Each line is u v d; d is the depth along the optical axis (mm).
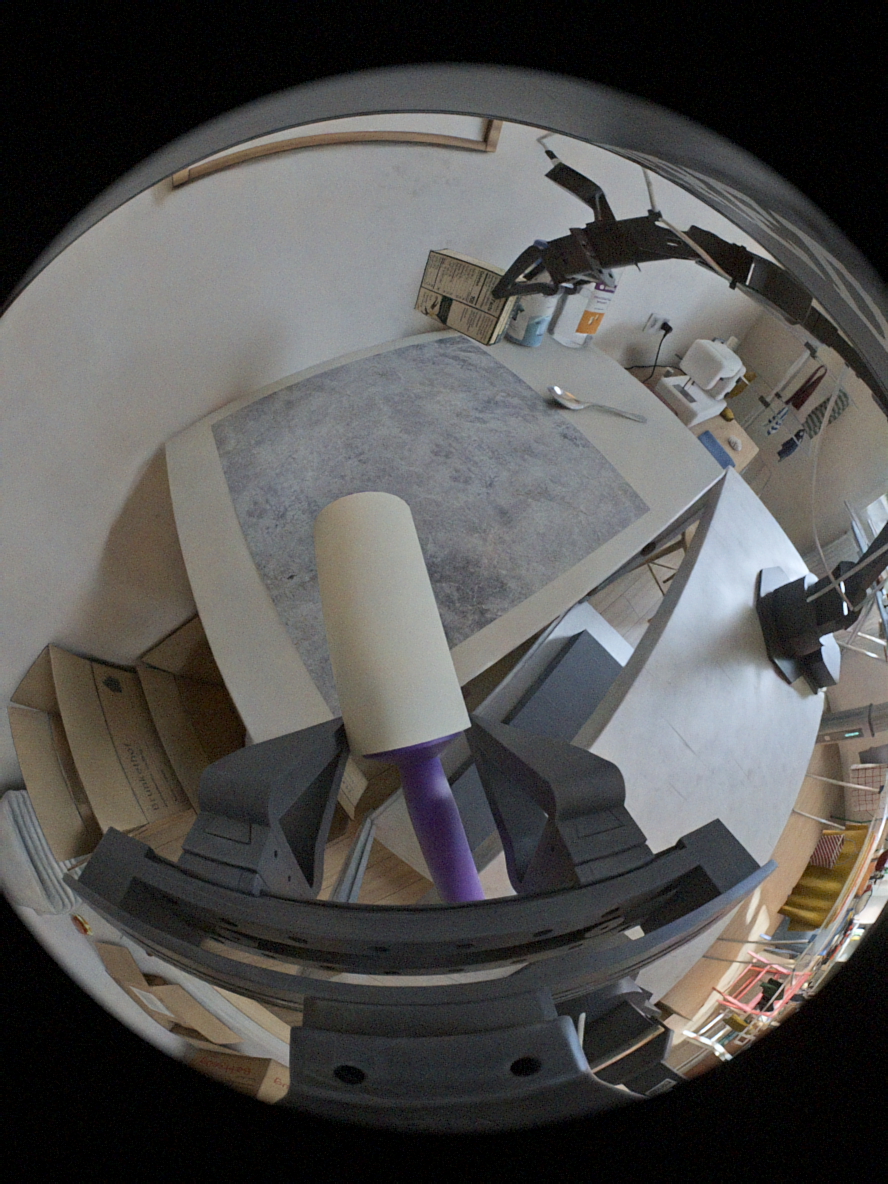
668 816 269
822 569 1253
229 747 857
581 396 426
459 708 116
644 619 1391
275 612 269
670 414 463
